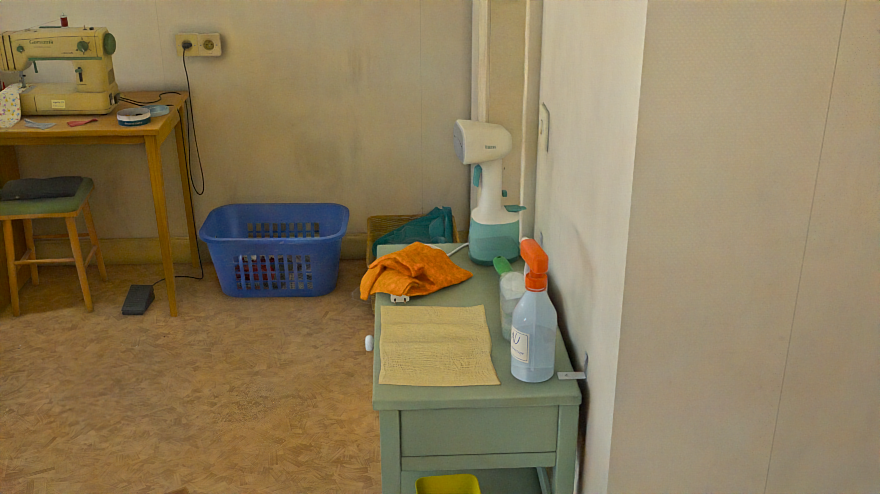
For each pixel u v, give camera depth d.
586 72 1.488
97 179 3.842
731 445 1.385
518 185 3.161
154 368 3.207
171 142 3.795
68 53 3.294
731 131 1.191
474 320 1.720
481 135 1.822
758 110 1.182
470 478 1.818
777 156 1.208
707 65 1.156
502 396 1.493
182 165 3.764
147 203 3.894
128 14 3.587
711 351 1.319
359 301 3.658
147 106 3.431
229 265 3.608
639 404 1.349
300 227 3.969
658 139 1.191
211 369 3.200
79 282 3.820
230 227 3.869
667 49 1.145
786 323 1.307
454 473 1.924
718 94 1.171
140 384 3.114
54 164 3.808
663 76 1.158
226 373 3.176
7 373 3.180
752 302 1.291
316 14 3.621
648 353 1.316
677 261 1.261
